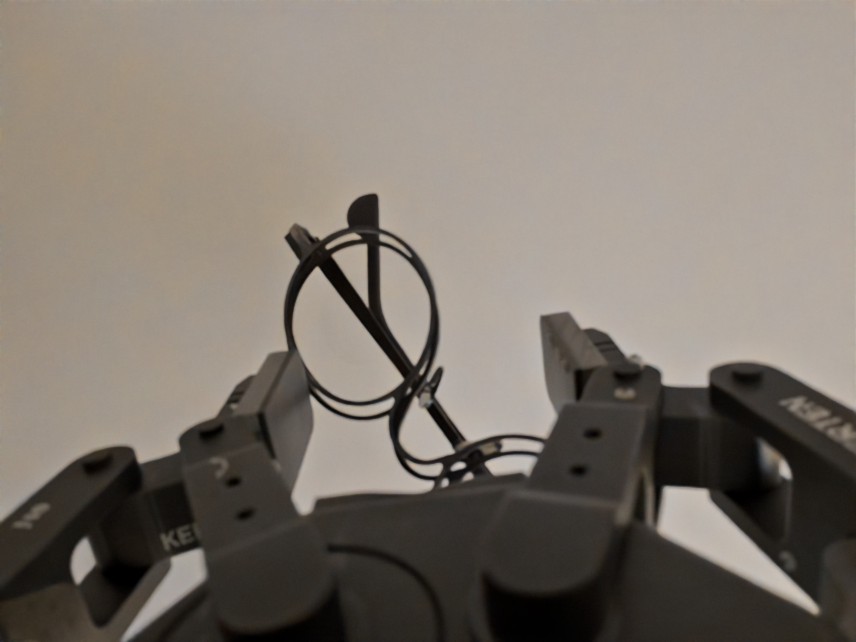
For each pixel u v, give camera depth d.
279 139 0.307
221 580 0.065
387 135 0.312
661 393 0.109
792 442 0.088
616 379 0.112
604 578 0.062
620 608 0.065
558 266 0.325
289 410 0.141
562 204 0.322
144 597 0.110
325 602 0.061
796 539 0.092
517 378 0.329
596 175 0.323
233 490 0.086
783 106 0.328
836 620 0.073
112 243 0.305
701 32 0.321
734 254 0.333
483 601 0.067
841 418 0.090
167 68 0.300
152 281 0.308
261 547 0.069
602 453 0.082
